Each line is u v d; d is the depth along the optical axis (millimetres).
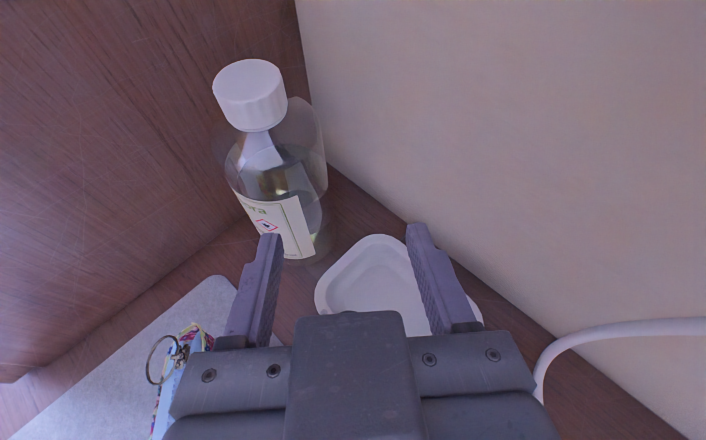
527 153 160
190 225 269
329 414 70
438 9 145
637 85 111
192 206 257
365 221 305
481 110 164
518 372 96
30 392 241
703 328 111
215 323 259
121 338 258
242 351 107
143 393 235
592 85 121
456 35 147
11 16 127
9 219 169
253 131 162
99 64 157
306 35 229
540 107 141
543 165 158
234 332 127
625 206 142
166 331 257
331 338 85
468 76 156
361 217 308
